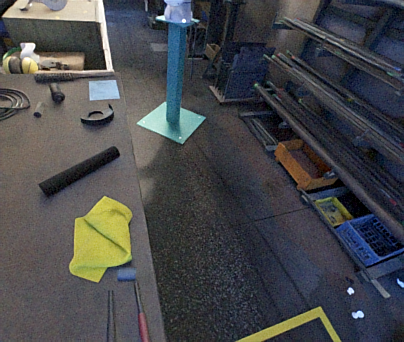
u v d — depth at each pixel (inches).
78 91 32.38
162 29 165.65
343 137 65.86
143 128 81.04
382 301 48.64
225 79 101.99
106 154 22.45
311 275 50.77
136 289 15.15
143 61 122.32
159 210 57.91
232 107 99.05
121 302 14.84
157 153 72.75
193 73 119.13
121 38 143.32
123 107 30.89
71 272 15.43
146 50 134.05
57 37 49.91
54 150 23.71
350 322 45.04
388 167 60.19
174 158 72.06
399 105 55.88
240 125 89.85
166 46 142.62
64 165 22.44
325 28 72.10
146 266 16.63
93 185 21.16
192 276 47.57
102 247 16.62
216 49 124.83
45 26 47.87
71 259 16.34
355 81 65.35
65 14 50.85
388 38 56.14
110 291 14.88
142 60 123.10
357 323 45.07
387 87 57.82
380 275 50.70
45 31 48.49
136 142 75.27
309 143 62.42
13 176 20.79
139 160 69.58
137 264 16.65
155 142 76.43
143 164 68.59
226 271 49.14
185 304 43.78
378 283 48.08
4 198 19.11
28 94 30.35
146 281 15.92
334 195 66.42
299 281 49.51
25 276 15.23
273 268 50.85
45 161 22.51
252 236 55.87
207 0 122.99
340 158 59.04
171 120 83.69
